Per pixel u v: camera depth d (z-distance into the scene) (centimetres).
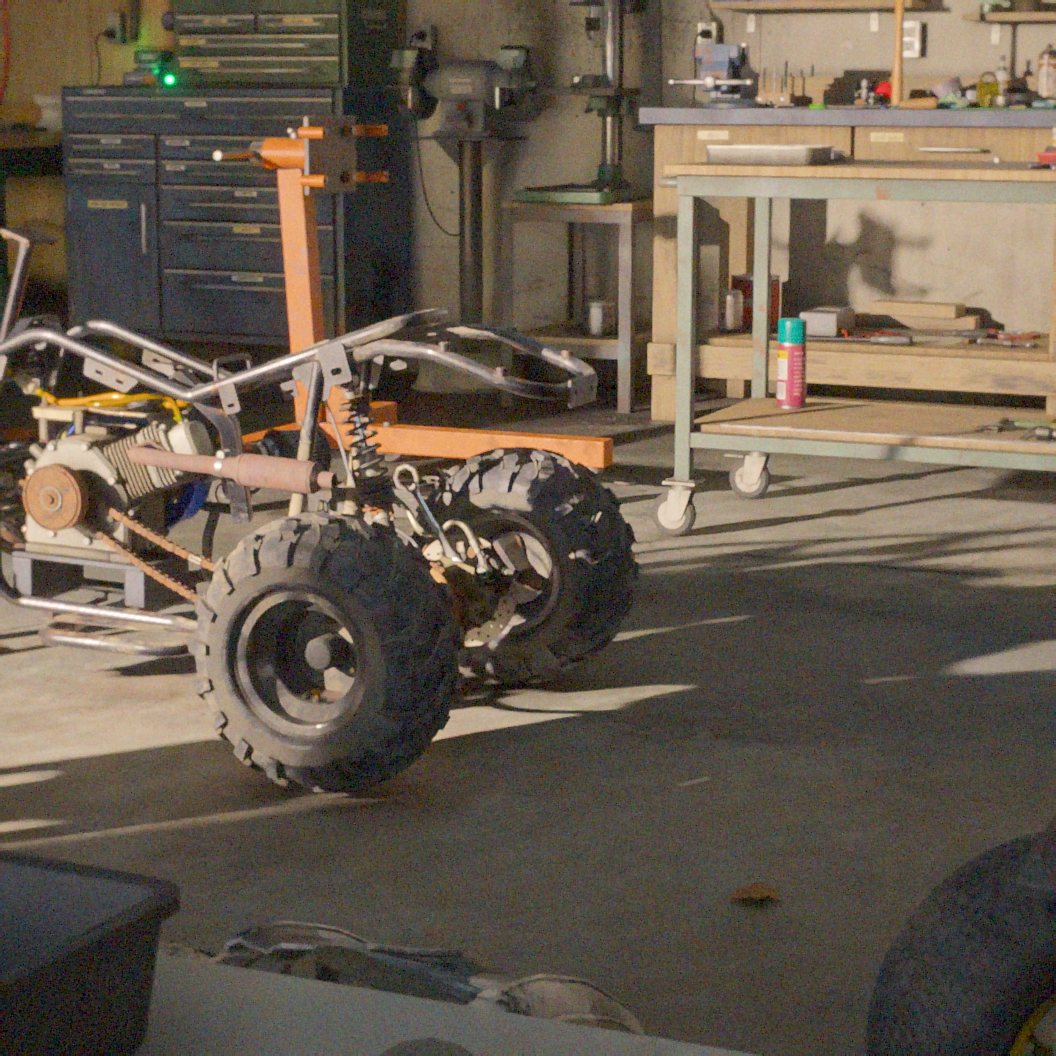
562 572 377.8
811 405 546.8
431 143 785.8
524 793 331.4
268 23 748.8
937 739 359.2
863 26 722.4
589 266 770.9
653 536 519.4
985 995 192.2
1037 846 34.6
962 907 195.8
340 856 304.2
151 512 377.9
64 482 368.0
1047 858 34.4
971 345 670.7
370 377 366.1
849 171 486.6
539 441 554.0
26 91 844.8
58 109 818.0
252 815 321.1
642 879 295.7
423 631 316.9
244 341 770.6
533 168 772.9
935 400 732.9
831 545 509.8
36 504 370.8
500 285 784.5
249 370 355.8
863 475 600.9
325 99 742.8
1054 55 685.2
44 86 841.5
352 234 755.0
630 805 325.9
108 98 773.9
